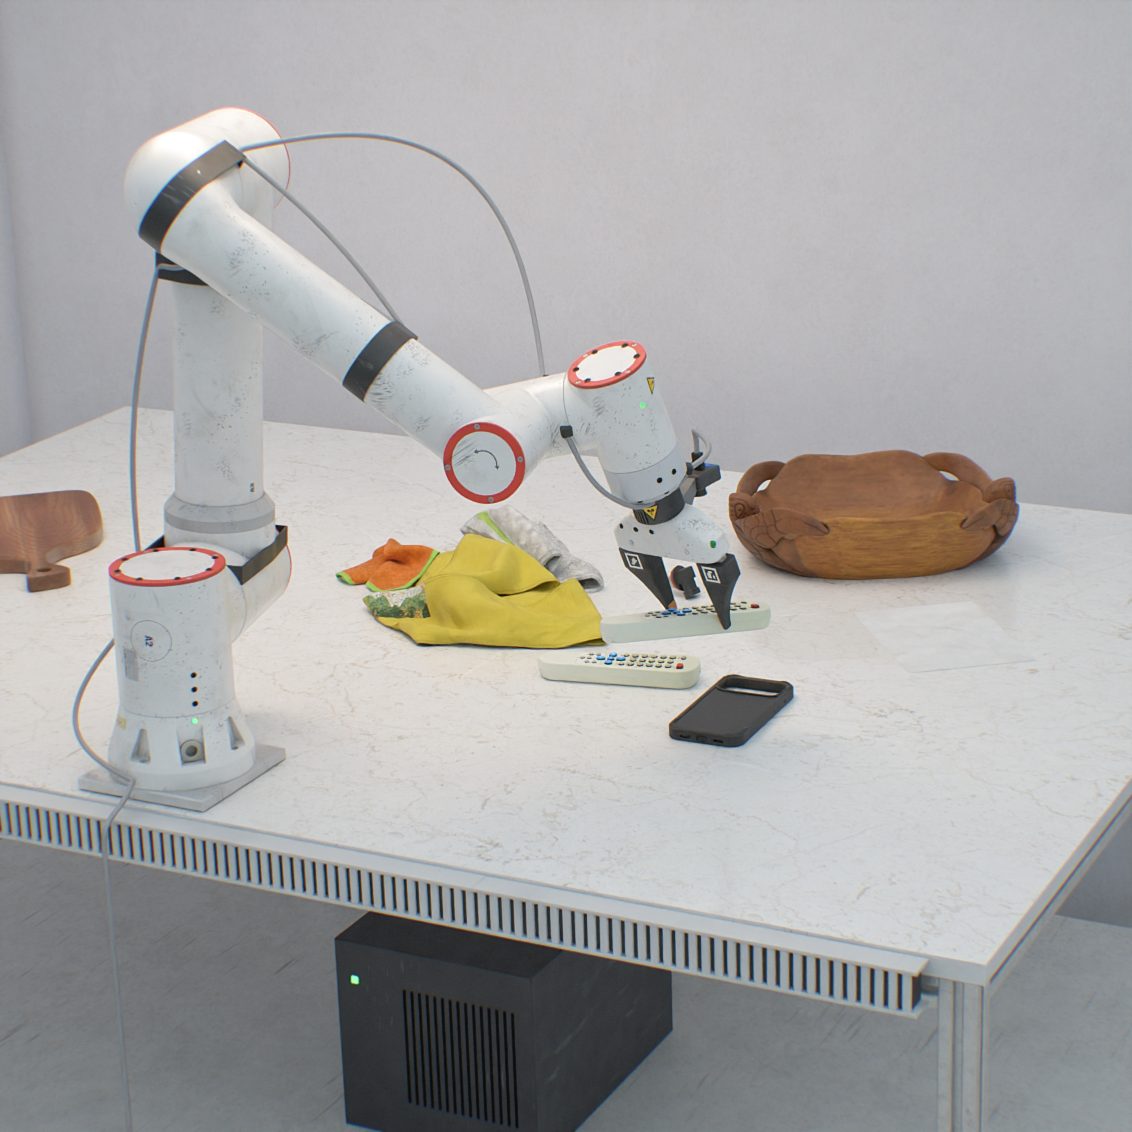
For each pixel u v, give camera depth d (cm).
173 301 274.1
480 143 403.2
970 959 232.4
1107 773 270.2
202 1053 338.3
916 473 349.8
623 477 265.4
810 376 389.8
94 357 447.4
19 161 442.7
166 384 442.4
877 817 261.7
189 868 265.3
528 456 254.9
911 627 312.8
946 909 241.9
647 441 263.2
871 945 236.0
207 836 263.3
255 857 261.1
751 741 281.3
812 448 393.0
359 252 418.3
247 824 265.0
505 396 262.3
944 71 367.7
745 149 384.2
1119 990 346.5
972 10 363.5
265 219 270.8
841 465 350.3
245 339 273.9
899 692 293.3
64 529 352.7
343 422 428.8
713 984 351.7
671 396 401.0
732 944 238.9
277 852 259.5
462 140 404.4
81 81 432.5
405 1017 311.7
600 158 394.9
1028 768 272.1
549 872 252.1
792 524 325.1
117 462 390.8
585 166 396.4
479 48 398.6
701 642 310.4
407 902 254.6
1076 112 361.1
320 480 378.6
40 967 362.6
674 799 267.5
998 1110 318.8
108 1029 345.2
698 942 240.9
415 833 261.6
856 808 263.9
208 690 270.3
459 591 314.3
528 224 403.5
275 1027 344.3
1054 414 374.8
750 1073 329.1
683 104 386.5
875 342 383.8
